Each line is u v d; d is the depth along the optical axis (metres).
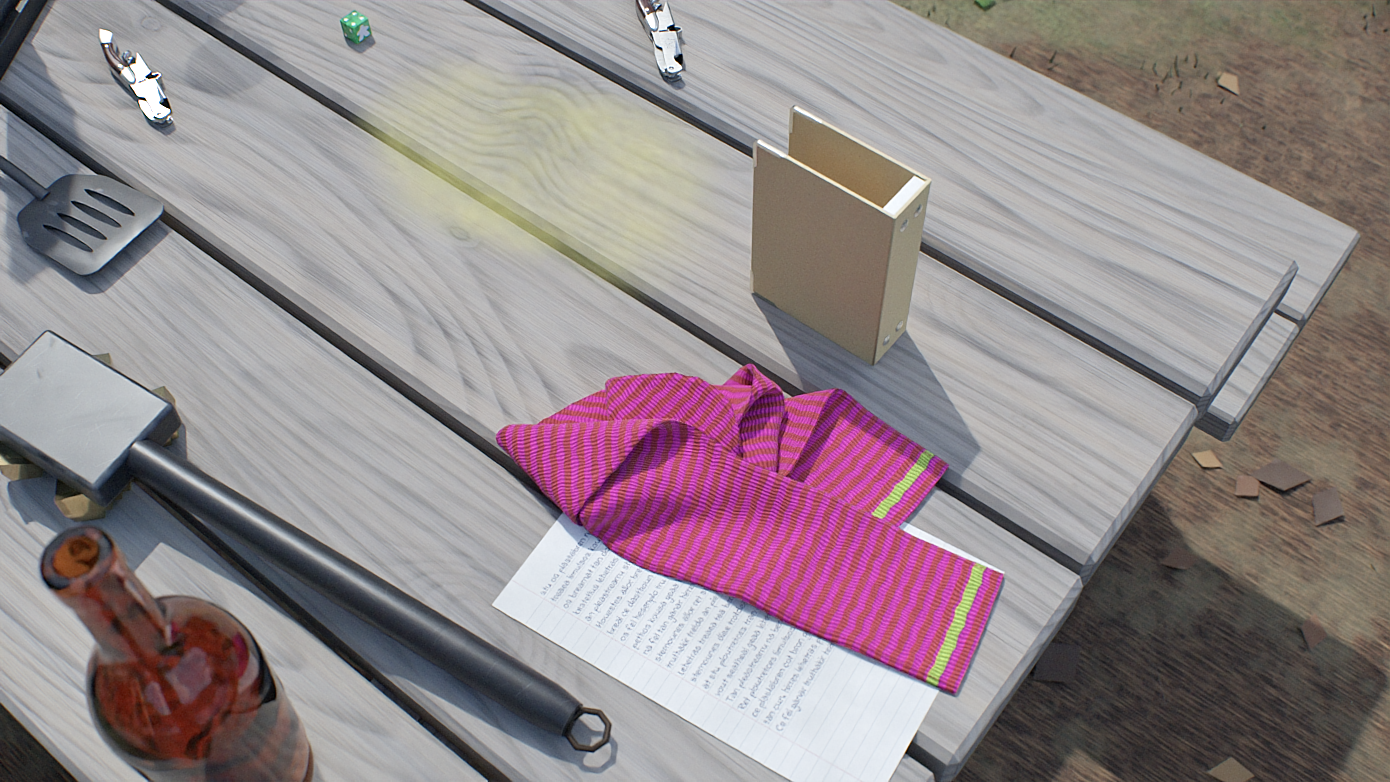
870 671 0.751
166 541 0.809
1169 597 1.583
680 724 0.737
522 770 0.725
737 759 0.726
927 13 2.162
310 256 0.930
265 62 1.056
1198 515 1.643
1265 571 1.598
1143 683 1.524
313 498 0.823
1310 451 1.689
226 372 0.878
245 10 1.077
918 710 0.737
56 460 0.784
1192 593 1.585
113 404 0.806
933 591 0.773
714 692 0.746
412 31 1.057
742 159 0.971
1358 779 1.453
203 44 1.055
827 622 0.763
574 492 0.792
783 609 0.767
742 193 0.953
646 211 0.945
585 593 0.782
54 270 0.930
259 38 1.058
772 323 0.888
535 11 1.066
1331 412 1.721
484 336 0.888
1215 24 2.135
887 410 0.848
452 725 0.743
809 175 0.780
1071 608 0.790
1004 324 0.883
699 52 1.035
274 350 0.887
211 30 1.082
